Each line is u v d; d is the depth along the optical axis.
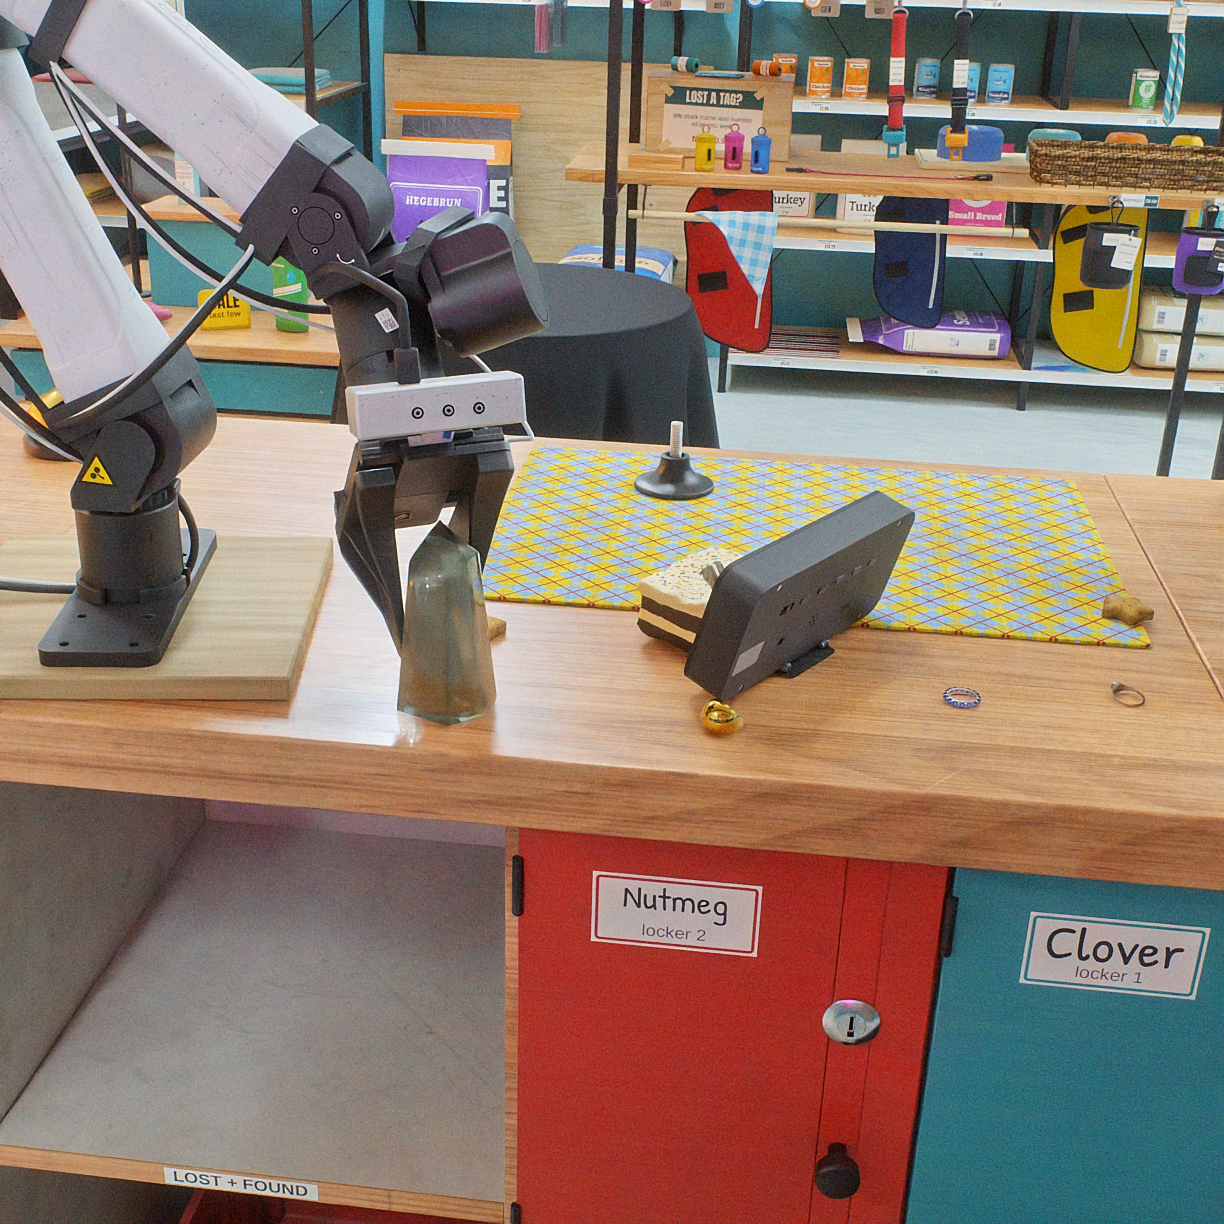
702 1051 0.959
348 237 0.846
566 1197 1.021
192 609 0.977
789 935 0.917
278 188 0.839
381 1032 1.212
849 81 4.590
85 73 0.840
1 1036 1.104
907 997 0.924
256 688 0.895
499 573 1.078
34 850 1.133
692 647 0.896
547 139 5.104
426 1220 1.602
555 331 2.467
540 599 1.039
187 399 0.935
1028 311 5.168
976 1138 0.960
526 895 0.929
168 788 0.883
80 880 1.216
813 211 4.852
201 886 1.387
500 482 0.851
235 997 1.247
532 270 0.898
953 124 2.984
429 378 0.876
